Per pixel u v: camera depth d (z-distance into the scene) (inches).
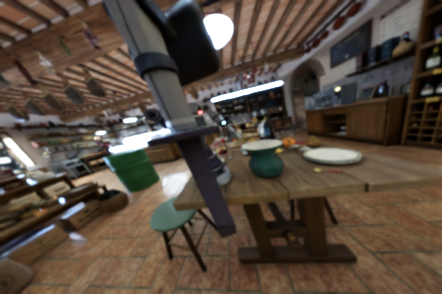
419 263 20.58
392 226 26.89
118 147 218.01
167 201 32.32
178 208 15.55
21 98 107.18
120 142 245.12
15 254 35.56
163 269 28.11
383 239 24.92
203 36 4.20
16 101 110.53
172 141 3.41
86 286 27.99
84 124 197.59
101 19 50.83
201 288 23.39
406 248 22.81
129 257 32.92
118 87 121.62
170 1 45.93
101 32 52.65
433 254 21.28
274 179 16.06
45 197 68.59
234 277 23.94
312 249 22.38
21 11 45.52
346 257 22.09
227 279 23.86
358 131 75.02
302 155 22.12
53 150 154.63
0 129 123.18
